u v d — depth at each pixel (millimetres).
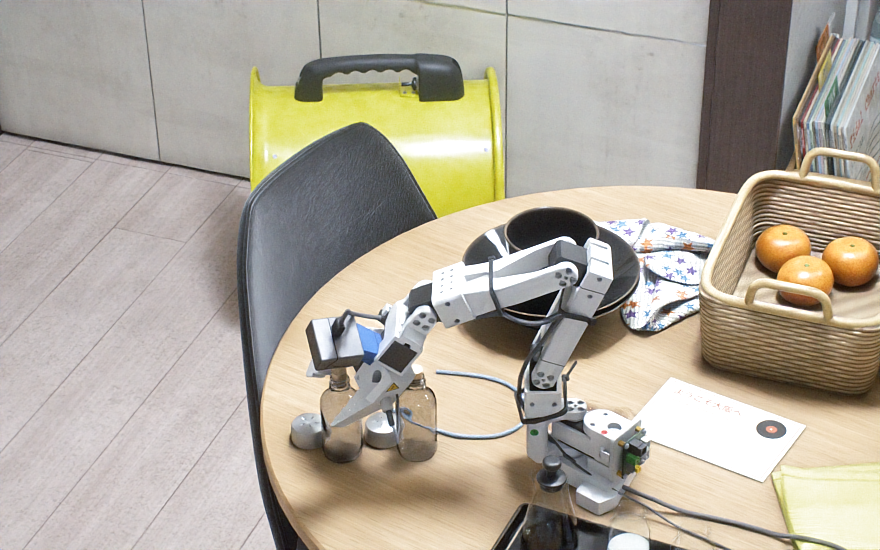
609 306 2005
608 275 1711
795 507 1804
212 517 2892
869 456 1878
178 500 2925
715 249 2001
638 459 1788
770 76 3130
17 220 3582
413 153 3095
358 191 2177
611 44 3237
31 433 3064
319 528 1801
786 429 1910
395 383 1775
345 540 1787
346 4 3383
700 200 2267
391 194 2214
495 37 3311
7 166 3743
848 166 3224
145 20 3559
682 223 2226
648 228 2190
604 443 1795
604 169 3376
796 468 1834
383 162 2190
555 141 3381
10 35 3693
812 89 3299
